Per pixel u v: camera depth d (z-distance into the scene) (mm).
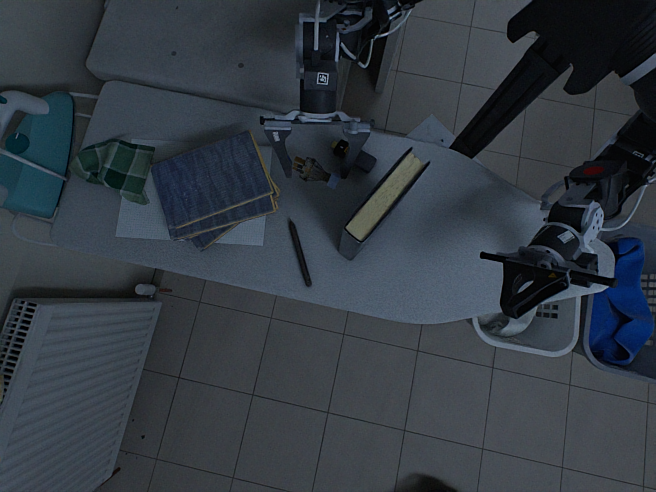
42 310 802
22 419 812
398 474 1391
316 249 663
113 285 1208
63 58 829
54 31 792
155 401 1443
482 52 1719
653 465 1391
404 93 1682
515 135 1642
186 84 760
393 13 581
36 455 883
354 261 658
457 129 1648
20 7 708
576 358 1464
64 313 880
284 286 651
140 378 1460
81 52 876
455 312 641
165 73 762
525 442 1409
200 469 1399
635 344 1325
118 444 1277
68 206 680
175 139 704
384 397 1442
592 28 408
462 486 1382
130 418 1432
